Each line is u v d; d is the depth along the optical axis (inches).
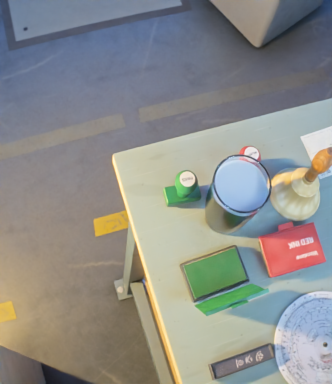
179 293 29.91
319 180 33.39
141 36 73.01
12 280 59.54
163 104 69.67
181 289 30.00
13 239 61.21
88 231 62.67
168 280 30.09
